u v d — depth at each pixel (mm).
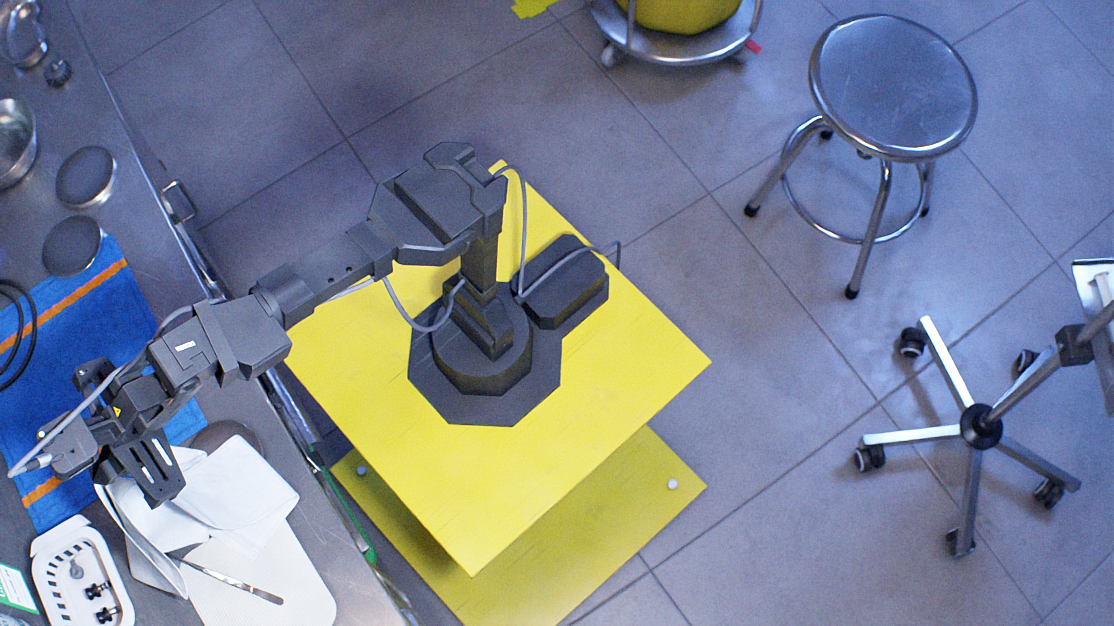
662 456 2094
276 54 2473
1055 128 2416
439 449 1363
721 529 2052
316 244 2277
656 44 2291
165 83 2447
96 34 2517
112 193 1362
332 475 2086
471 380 1328
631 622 1983
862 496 2075
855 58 1848
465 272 1198
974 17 2541
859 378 2169
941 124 1798
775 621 1983
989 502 2068
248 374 872
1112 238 2303
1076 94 2460
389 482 1346
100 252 1319
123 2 2556
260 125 2394
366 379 1397
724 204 2317
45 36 1475
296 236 2284
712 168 2351
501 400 1379
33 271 1318
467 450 1363
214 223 2297
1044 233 2304
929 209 2321
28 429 1231
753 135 2386
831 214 2312
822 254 2274
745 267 2261
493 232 1091
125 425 843
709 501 2073
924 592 2000
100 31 2520
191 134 2388
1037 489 2050
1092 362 2184
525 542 2028
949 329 2211
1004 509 2062
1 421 1234
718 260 2266
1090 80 2479
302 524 1197
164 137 2386
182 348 832
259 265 2258
